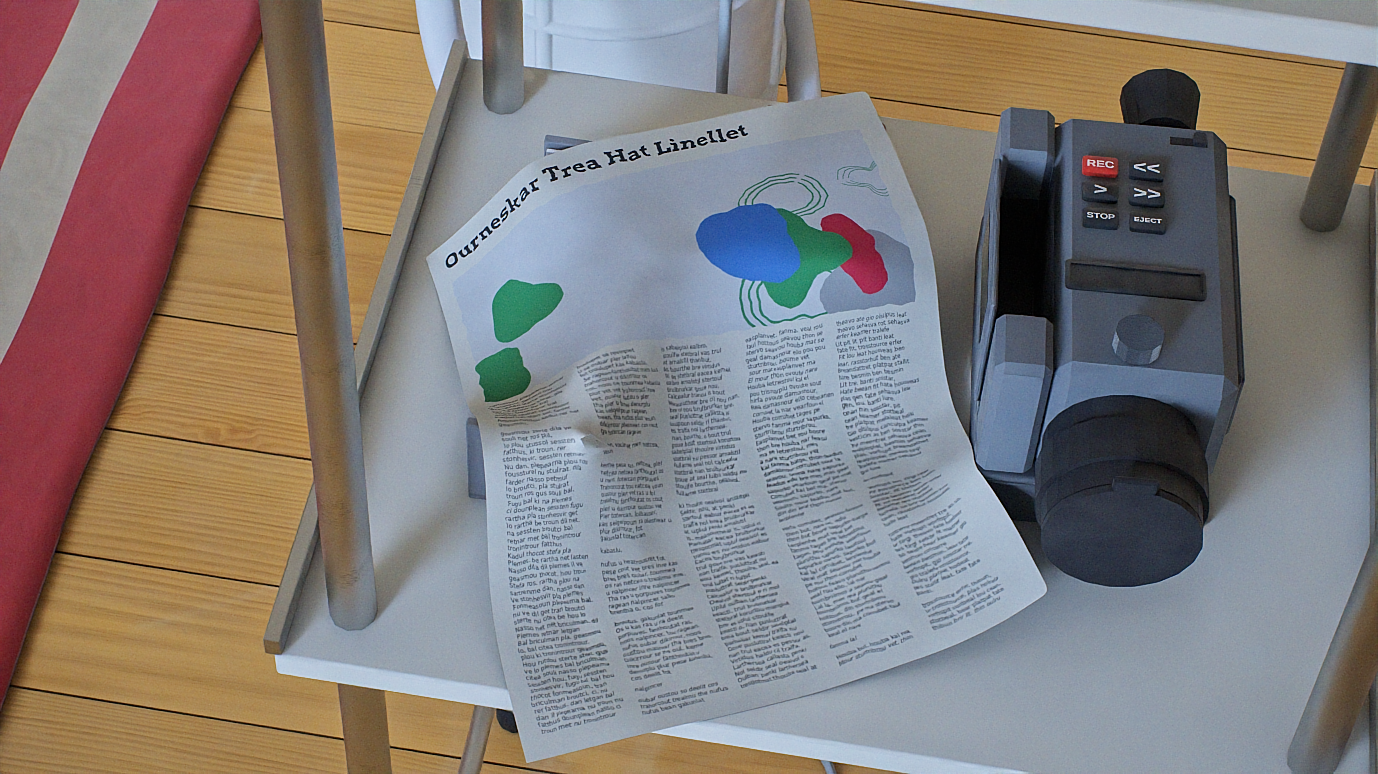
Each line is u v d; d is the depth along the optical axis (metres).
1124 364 1.205
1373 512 1.289
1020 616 1.253
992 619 1.231
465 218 1.399
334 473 1.142
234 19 2.367
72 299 2.154
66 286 2.163
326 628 1.234
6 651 1.941
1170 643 1.247
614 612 1.244
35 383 2.098
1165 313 1.225
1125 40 2.410
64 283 2.165
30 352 2.118
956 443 1.302
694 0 1.767
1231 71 2.390
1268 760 1.209
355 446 1.136
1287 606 1.263
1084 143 1.292
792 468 1.302
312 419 1.118
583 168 1.349
